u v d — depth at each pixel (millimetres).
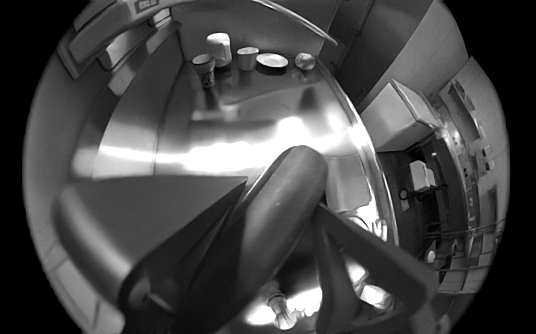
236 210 74
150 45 209
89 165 101
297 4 324
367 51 1117
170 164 337
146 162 295
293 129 423
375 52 1012
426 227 1335
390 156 1662
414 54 637
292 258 296
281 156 84
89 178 98
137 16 53
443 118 1077
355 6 781
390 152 1693
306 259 298
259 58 538
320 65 576
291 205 68
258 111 431
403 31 501
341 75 1764
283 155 83
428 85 977
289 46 549
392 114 1137
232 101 436
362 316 230
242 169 358
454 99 711
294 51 579
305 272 286
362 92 1465
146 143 296
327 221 67
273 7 320
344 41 1327
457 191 738
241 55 434
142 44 194
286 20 407
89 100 99
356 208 359
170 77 400
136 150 252
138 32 160
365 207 363
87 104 97
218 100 432
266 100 454
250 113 425
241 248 58
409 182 1310
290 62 582
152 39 213
